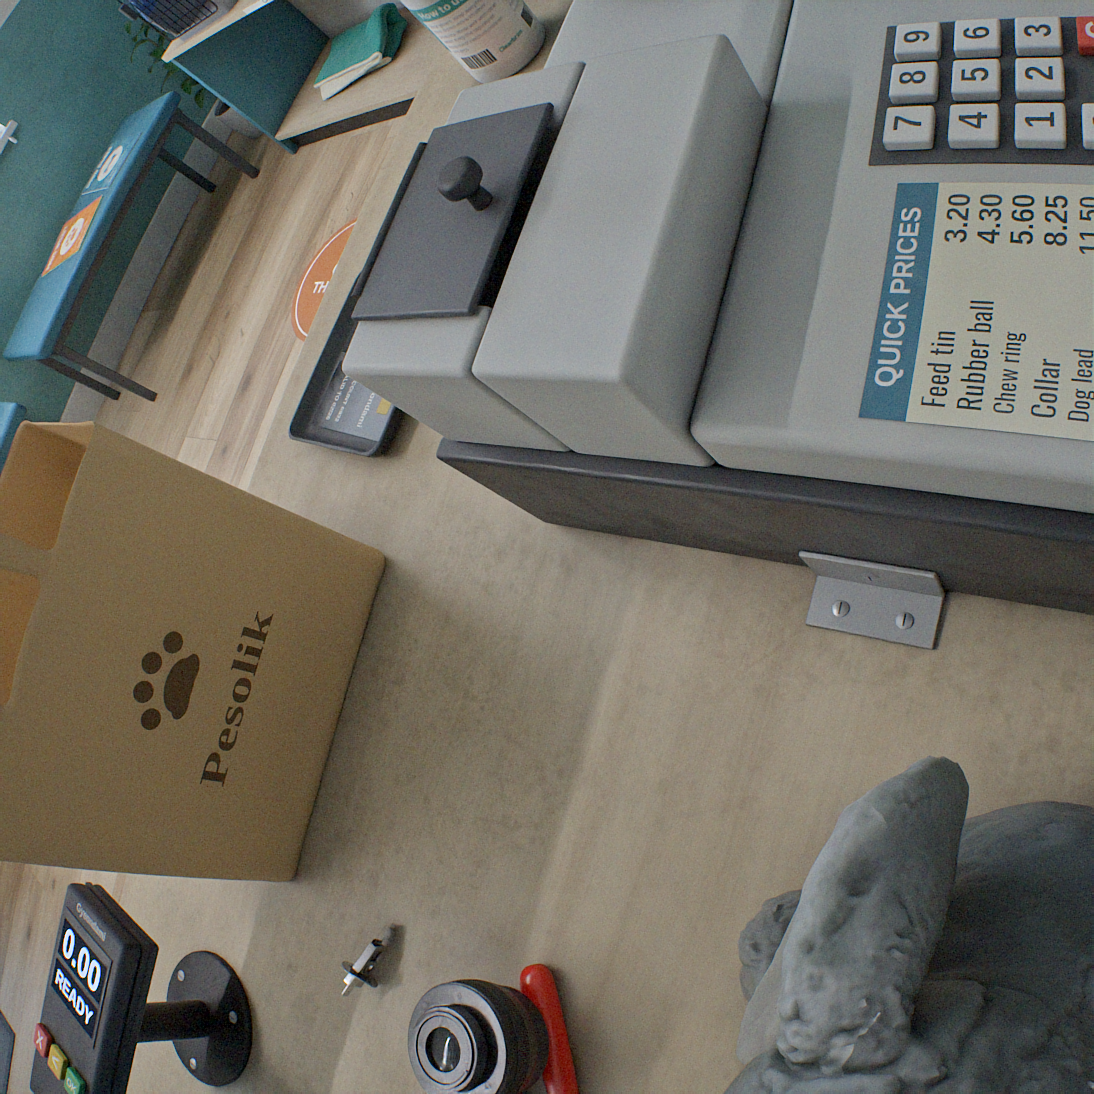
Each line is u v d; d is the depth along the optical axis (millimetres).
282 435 642
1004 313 225
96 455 365
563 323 267
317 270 2143
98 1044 383
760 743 361
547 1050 342
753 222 289
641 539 431
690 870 358
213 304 2441
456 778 445
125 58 2514
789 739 354
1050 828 218
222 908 515
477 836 426
